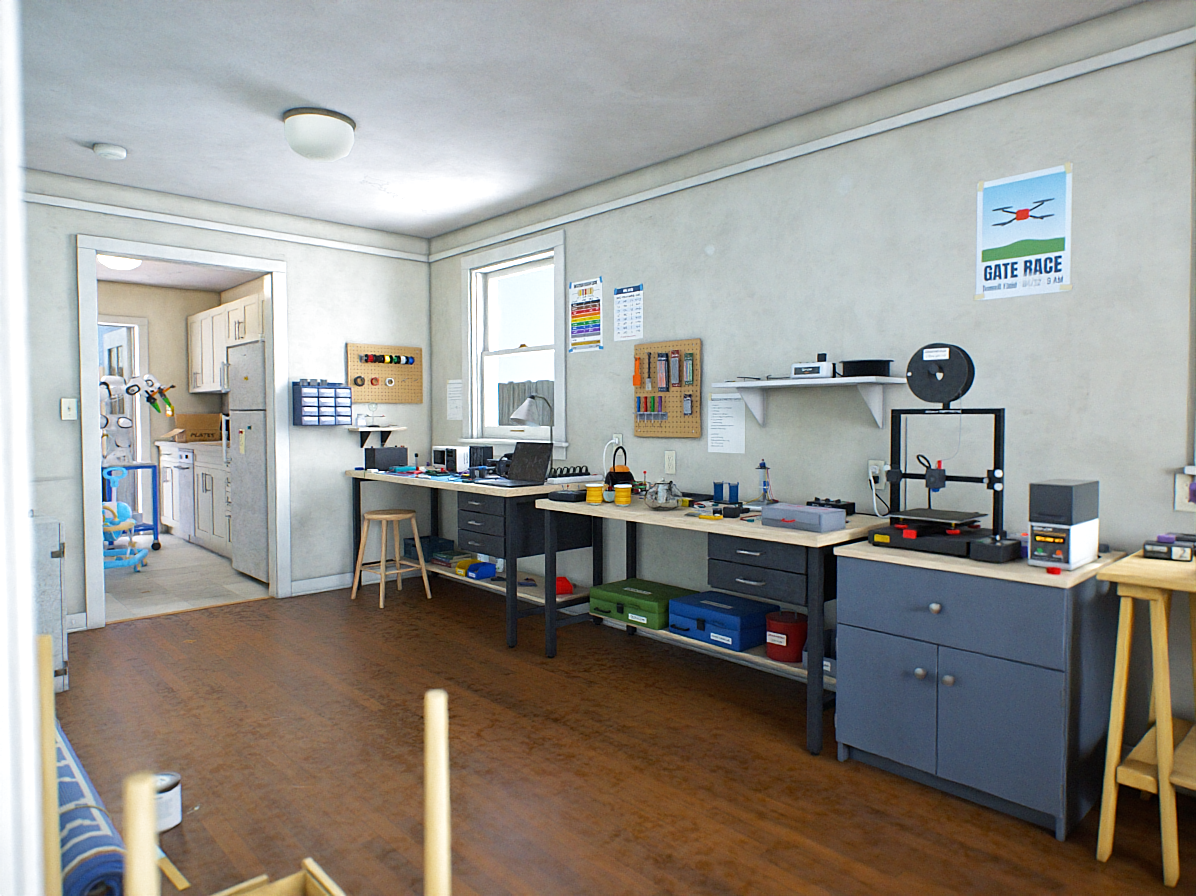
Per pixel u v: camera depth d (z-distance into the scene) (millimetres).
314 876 1622
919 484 2920
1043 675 2069
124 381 7105
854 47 2650
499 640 3920
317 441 4989
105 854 1782
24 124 3329
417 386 5453
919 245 2897
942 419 2850
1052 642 2051
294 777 2440
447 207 4675
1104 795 1963
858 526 2720
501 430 5025
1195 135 2280
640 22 2478
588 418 4301
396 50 2663
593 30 2528
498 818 2189
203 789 2363
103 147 3567
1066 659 2044
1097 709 2257
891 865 1956
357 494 5038
